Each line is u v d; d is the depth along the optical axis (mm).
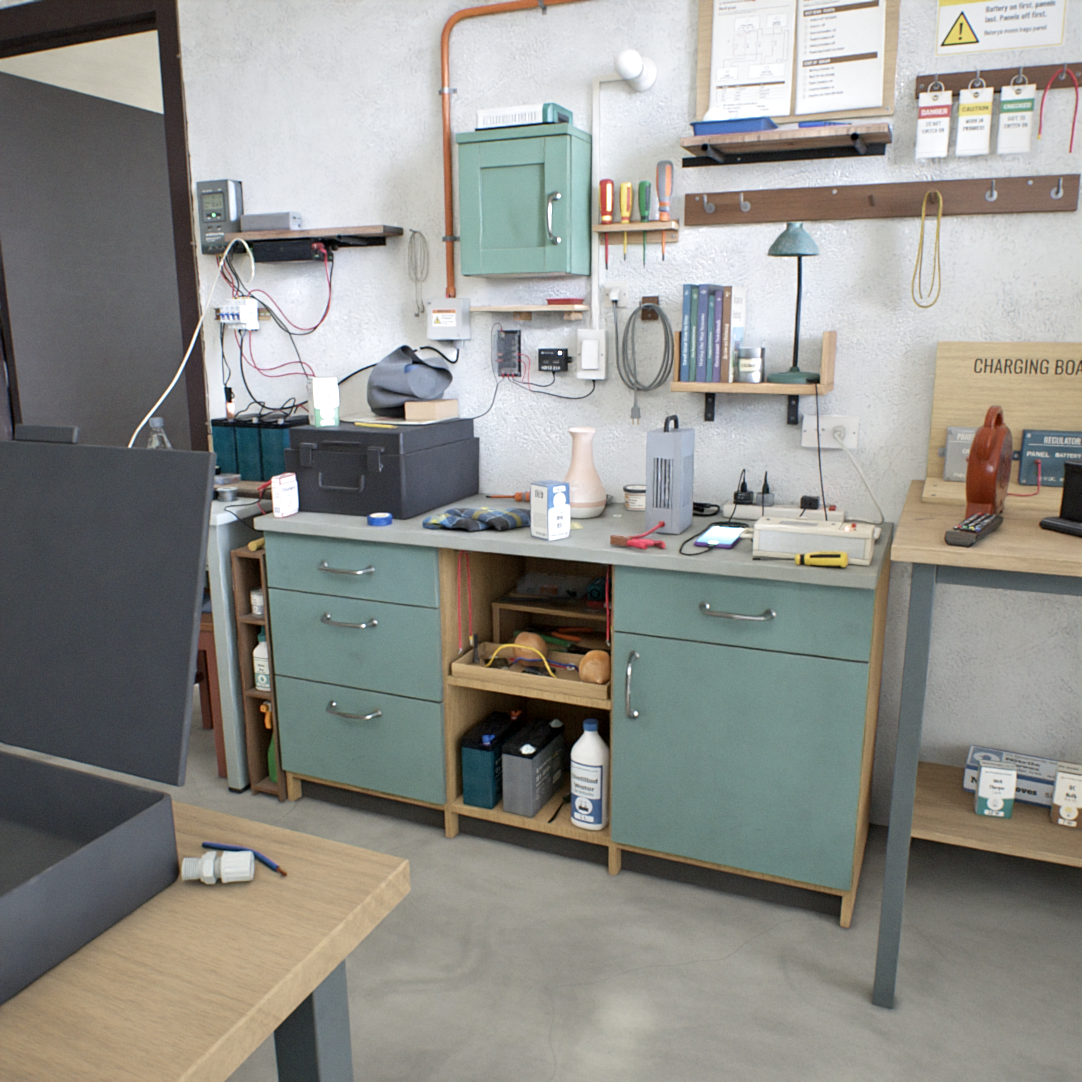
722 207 2122
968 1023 1639
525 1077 1533
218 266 2694
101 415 3745
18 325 3360
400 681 2196
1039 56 1838
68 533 635
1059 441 1896
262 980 504
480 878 2093
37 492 648
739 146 2014
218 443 2616
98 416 3732
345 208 2521
